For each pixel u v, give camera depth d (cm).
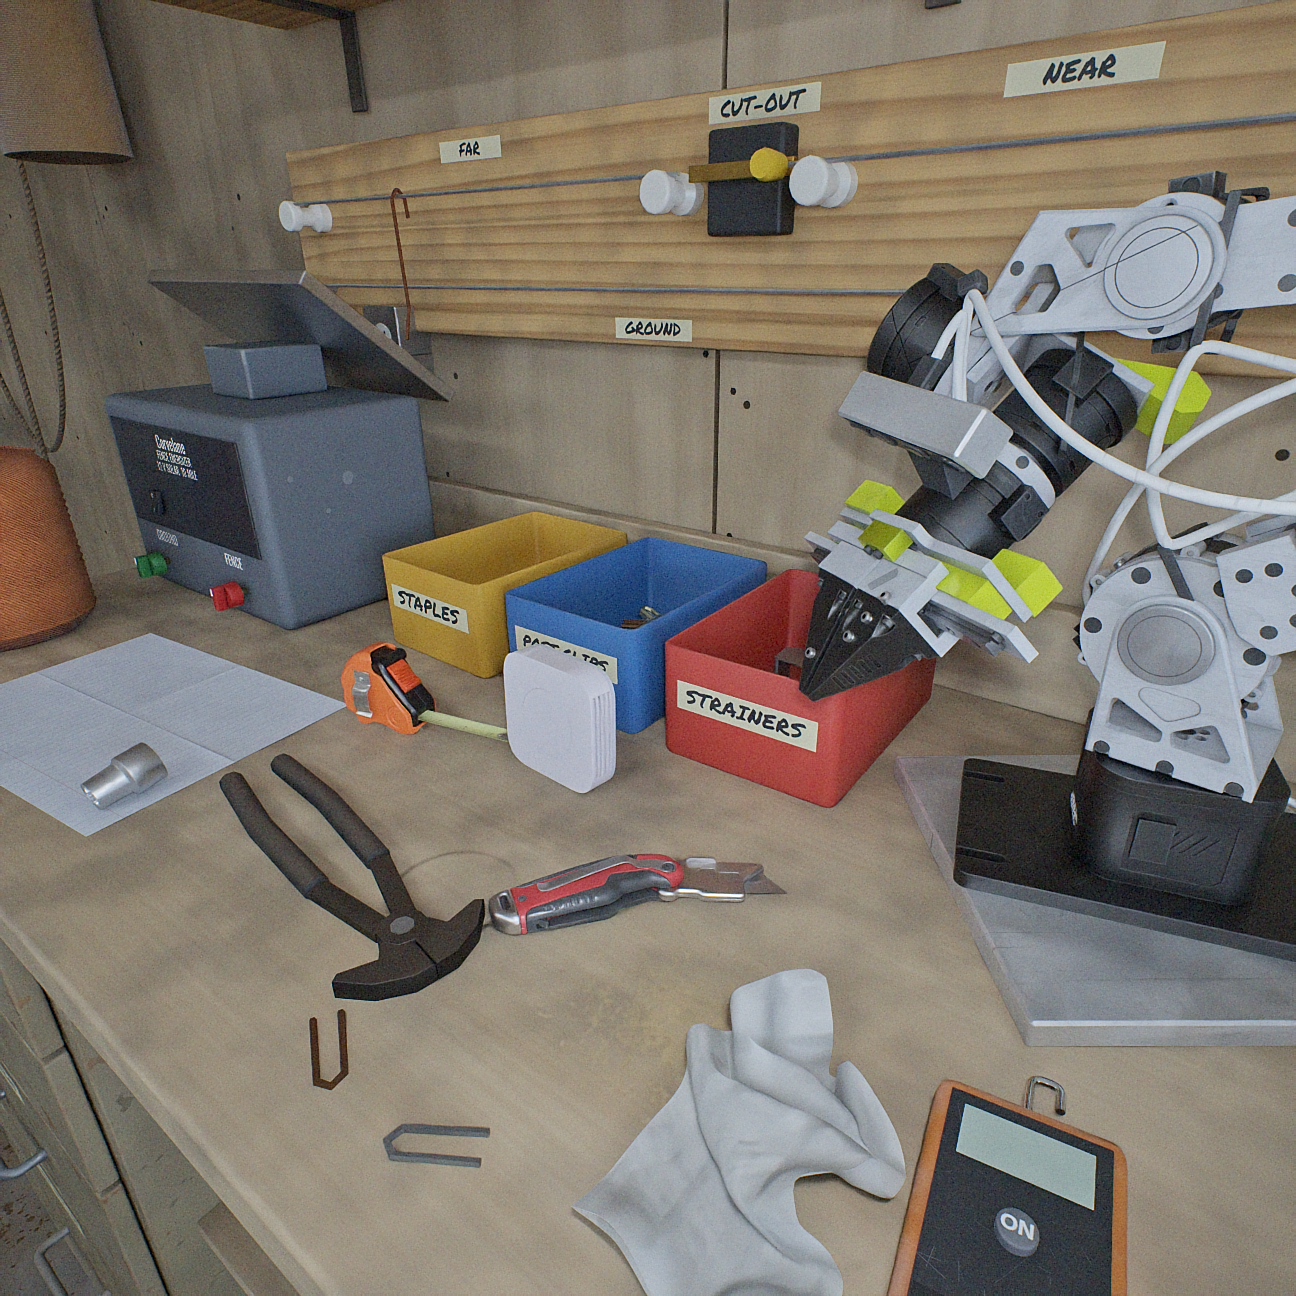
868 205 63.8
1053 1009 39.6
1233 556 38.5
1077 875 46.7
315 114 100.2
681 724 61.9
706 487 84.0
